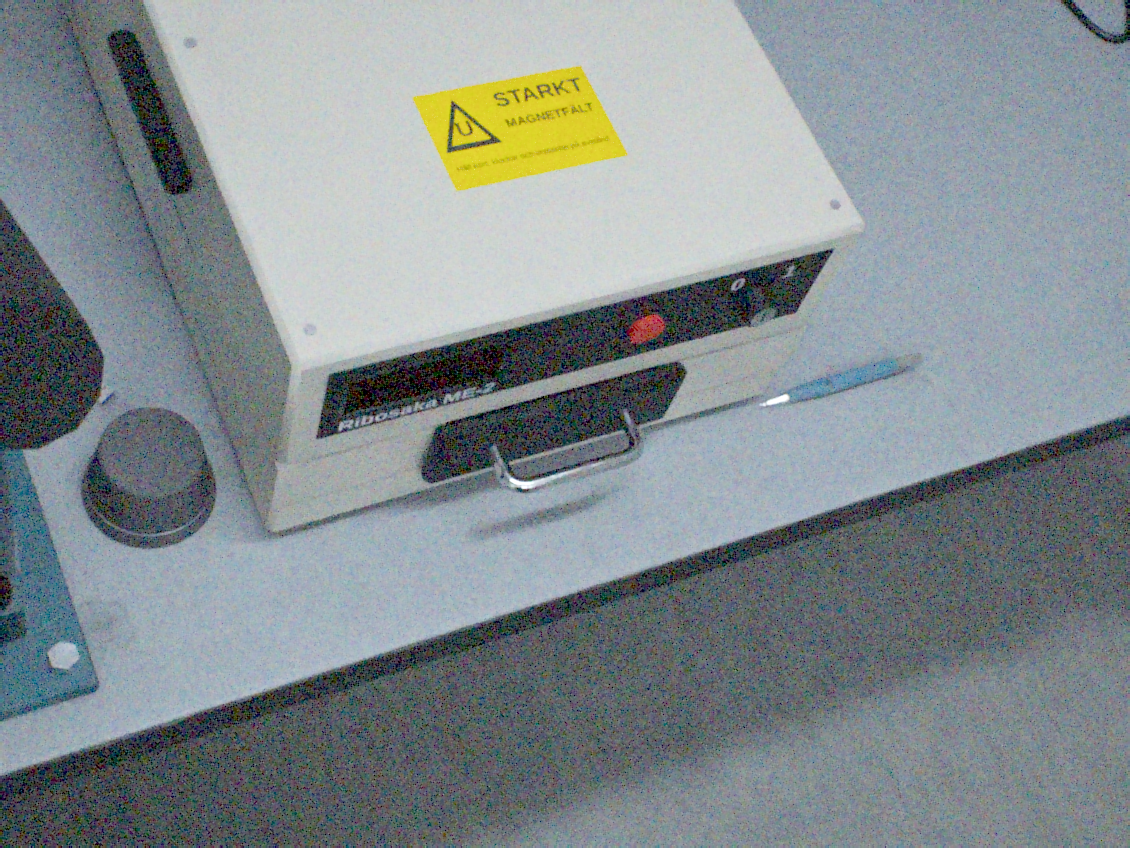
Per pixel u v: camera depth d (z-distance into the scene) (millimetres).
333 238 934
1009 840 2080
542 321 956
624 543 1123
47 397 336
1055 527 2326
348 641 1046
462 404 1007
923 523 2280
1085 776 2147
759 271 1015
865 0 1431
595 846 1958
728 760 2048
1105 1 1500
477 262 948
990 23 1452
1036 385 1269
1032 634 2233
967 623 2218
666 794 2008
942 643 2195
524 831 1947
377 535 1086
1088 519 2345
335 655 1040
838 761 2080
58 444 1066
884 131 1361
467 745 1982
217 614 1035
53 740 976
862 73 1388
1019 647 2218
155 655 1014
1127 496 2380
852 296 1270
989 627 2223
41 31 1221
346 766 1938
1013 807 2103
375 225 944
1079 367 1287
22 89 1192
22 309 327
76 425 341
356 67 997
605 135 1014
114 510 1024
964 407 1243
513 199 975
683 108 1039
